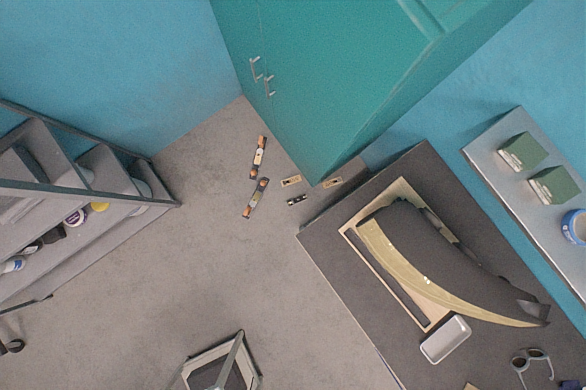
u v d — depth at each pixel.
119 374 1.987
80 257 1.946
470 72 0.854
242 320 2.026
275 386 1.984
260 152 2.121
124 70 1.284
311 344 2.012
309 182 2.015
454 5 0.333
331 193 2.118
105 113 1.442
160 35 1.243
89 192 1.142
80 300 2.034
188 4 1.198
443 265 0.867
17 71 0.995
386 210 0.940
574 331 1.163
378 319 1.164
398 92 0.506
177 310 2.031
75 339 2.008
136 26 1.134
